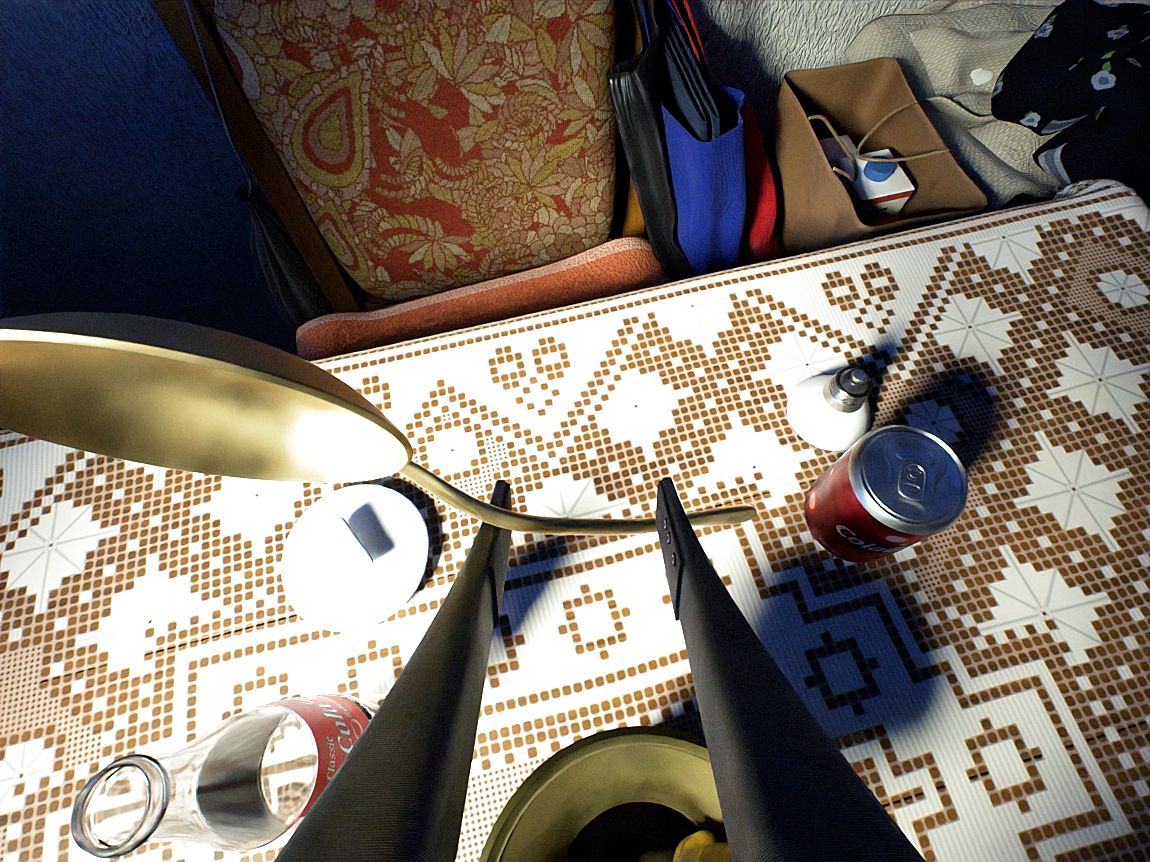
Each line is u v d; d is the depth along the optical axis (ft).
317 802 0.303
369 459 0.475
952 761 1.136
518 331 1.571
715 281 1.612
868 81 2.473
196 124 2.448
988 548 1.309
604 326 1.555
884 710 1.175
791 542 1.320
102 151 2.449
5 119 2.250
